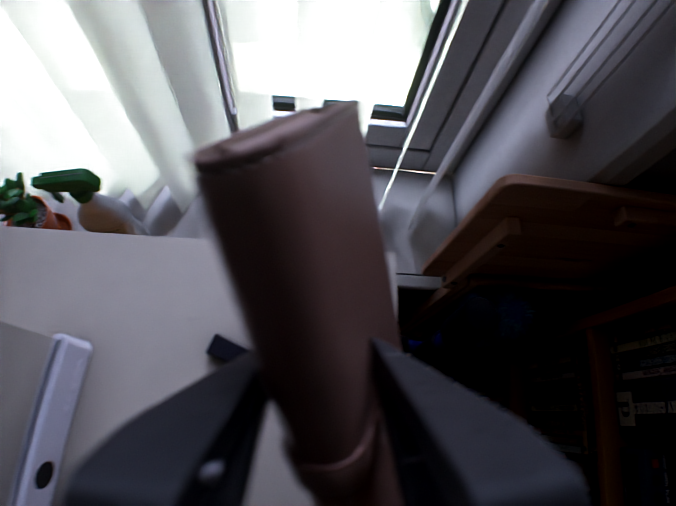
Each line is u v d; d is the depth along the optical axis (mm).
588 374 671
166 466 61
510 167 631
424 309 867
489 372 1016
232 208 78
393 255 436
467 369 1065
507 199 445
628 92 371
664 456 504
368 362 124
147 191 762
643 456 506
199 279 409
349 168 122
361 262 126
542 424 790
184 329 389
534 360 850
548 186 416
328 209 97
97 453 62
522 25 428
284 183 79
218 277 412
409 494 90
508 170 637
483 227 517
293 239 83
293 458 112
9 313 378
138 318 389
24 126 580
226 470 94
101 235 418
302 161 84
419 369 102
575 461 674
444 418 77
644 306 517
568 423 707
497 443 68
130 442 67
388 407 109
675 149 378
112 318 387
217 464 68
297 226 83
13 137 569
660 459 503
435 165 874
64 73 460
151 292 400
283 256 82
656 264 613
